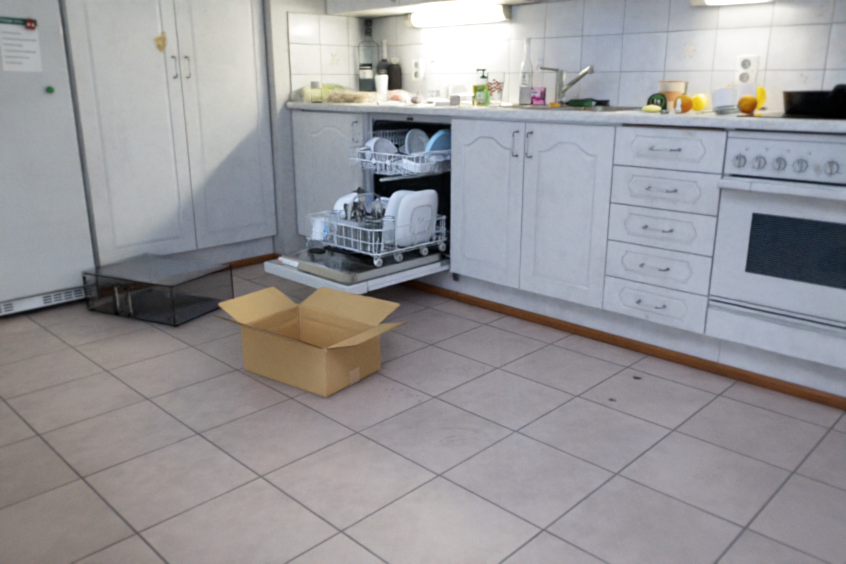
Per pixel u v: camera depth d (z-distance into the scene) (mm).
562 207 2738
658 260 2498
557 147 2703
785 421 2151
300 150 3873
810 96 2279
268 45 3730
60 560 1537
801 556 1543
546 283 2866
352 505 1733
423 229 3180
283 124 3844
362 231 3084
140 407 2255
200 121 3560
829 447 1998
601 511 1706
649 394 2337
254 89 3744
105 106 3212
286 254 3210
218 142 3651
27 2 2862
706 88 2846
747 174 2225
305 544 1587
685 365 2570
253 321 2535
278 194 3945
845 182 2037
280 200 3943
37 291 3103
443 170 3188
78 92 3118
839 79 2512
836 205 2064
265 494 1780
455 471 1881
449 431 2096
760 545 1579
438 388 2387
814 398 2274
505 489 1798
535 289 2912
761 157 2180
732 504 1732
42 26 2918
